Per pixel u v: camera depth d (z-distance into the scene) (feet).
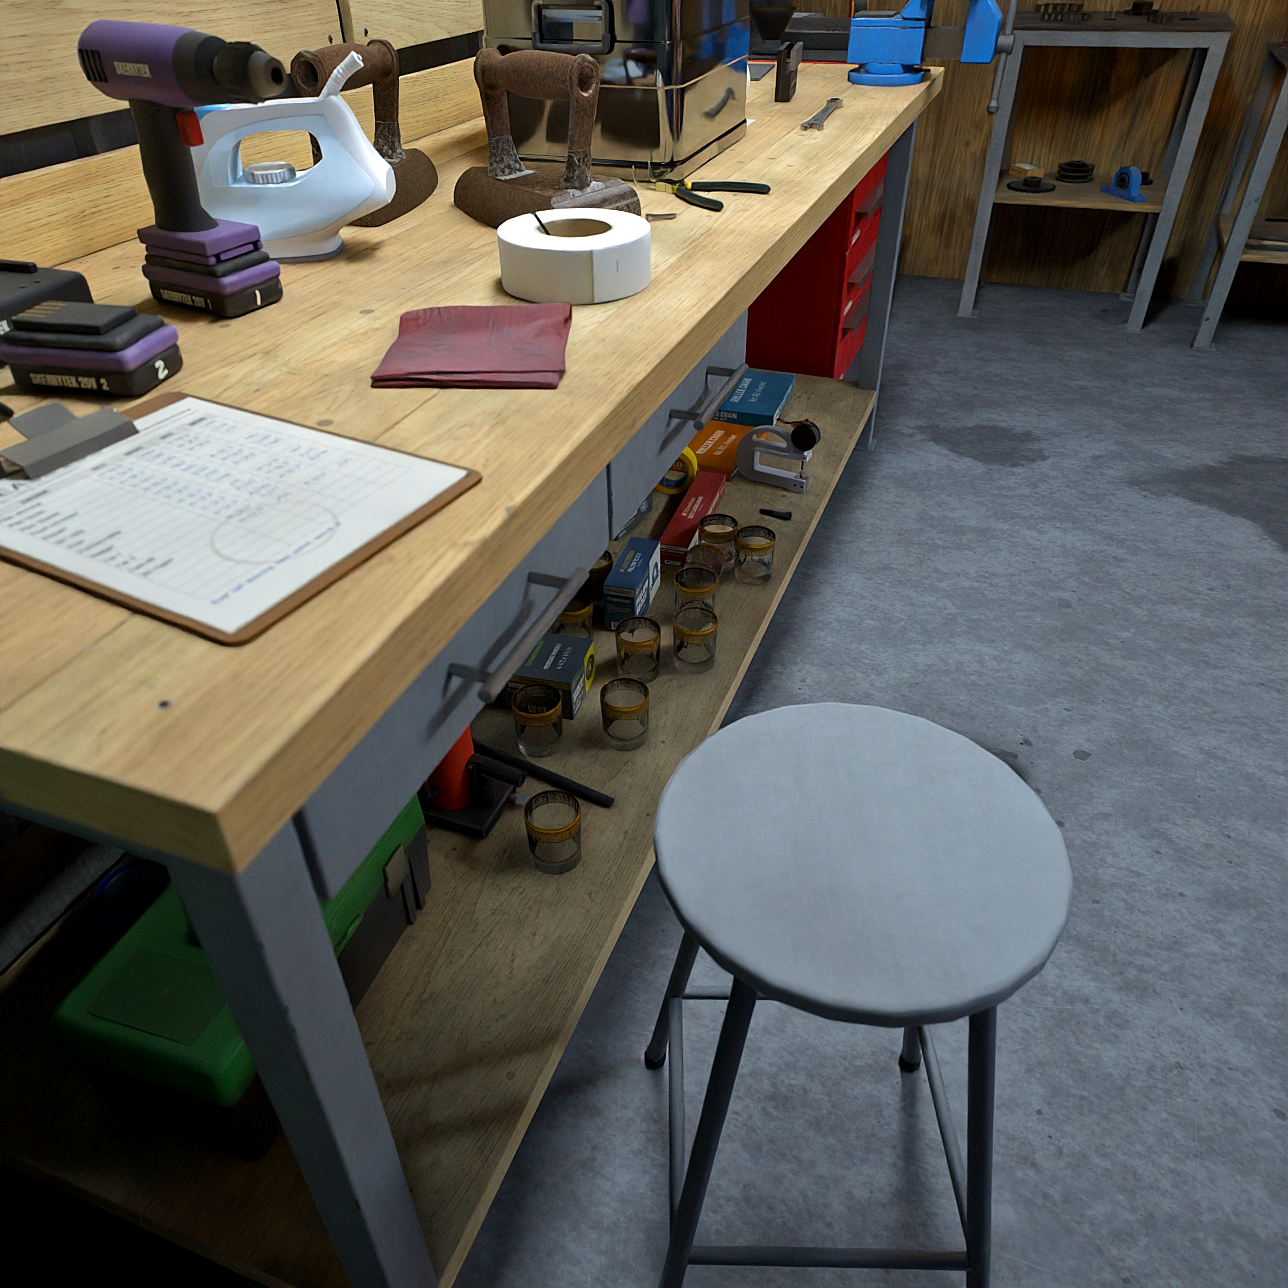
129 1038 3.168
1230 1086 4.195
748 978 2.316
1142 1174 3.913
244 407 2.621
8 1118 3.576
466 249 3.778
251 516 2.125
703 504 6.782
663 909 4.947
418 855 4.141
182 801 1.476
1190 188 11.478
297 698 1.660
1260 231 10.834
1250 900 4.955
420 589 1.918
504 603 2.529
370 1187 2.513
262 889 1.824
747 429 7.849
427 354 2.857
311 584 1.915
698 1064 4.291
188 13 3.939
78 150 3.755
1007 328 11.451
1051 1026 4.418
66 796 1.593
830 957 2.320
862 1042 4.364
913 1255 3.104
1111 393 9.932
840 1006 2.230
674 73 4.361
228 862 1.526
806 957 2.321
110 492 2.219
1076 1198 3.844
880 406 9.775
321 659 1.745
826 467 7.523
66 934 4.202
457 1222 3.268
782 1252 3.114
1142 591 7.134
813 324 8.968
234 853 1.522
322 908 3.555
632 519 6.801
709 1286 3.615
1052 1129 4.054
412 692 2.185
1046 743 5.877
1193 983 4.585
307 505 2.161
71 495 2.209
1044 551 7.585
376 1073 3.682
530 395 2.663
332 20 4.682
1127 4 10.765
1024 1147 3.998
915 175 12.400
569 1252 3.710
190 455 2.363
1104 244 12.094
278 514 2.131
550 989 3.952
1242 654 6.535
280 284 3.284
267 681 1.697
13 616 1.864
